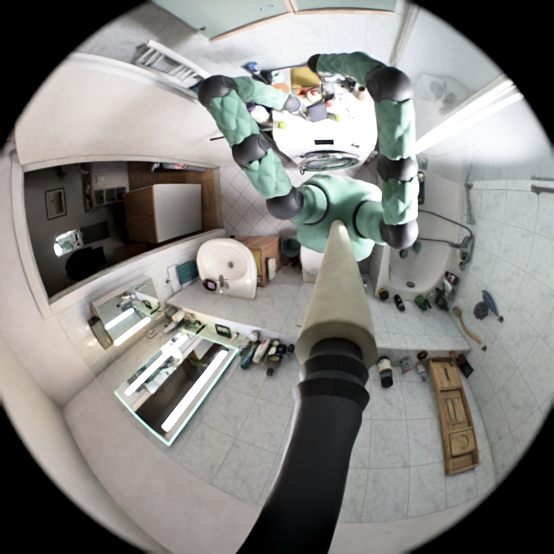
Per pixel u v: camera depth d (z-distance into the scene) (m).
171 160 1.215
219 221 2.146
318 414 0.052
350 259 0.190
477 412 0.363
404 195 0.316
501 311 0.434
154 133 0.587
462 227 0.836
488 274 0.572
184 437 0.527
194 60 0.439
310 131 0.767
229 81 0.235
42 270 1.261
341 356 0.074
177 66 0.412
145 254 1.162
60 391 0.381
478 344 0.575
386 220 0.402
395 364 0.857
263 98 0.366
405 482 0.261
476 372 0.517
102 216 2.423
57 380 0.387
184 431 0.556
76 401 0.452
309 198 0.511
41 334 0.355
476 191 0.610
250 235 2.086
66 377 0.459
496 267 0.501
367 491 0.286
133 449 0.387
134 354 0.958
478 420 0.321
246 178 1.811
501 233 0.444
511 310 0.359
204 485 0.339
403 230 0.380
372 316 1.112
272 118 0.856
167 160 1.184
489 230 0.547
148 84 0.227
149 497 0.205
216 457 0.467
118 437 0.407
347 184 0.573
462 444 0.259
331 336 0.091
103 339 0.721
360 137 0.717
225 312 1.237
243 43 0.383
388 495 0.238
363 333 0.084
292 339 1.023
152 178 2.229
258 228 2.017
